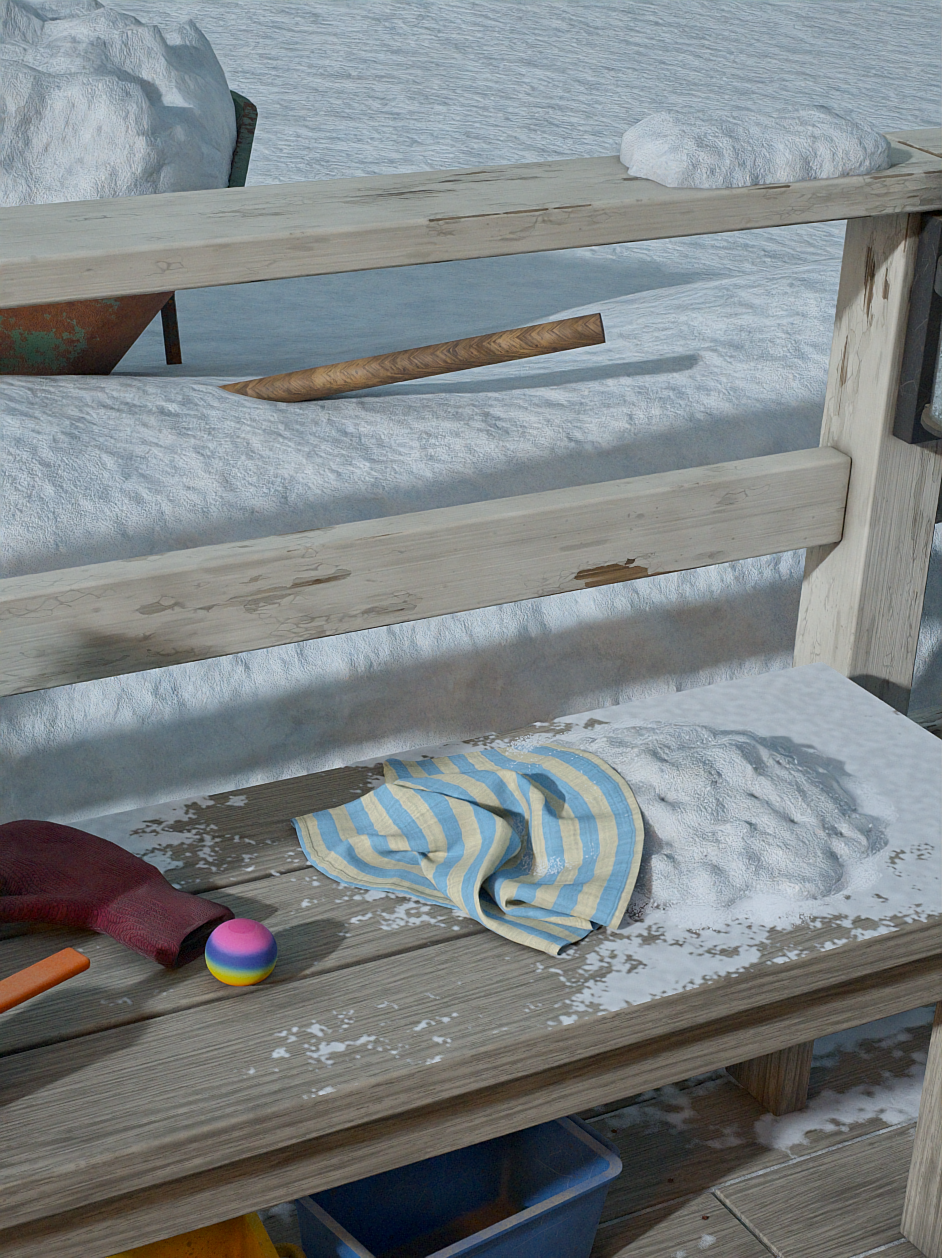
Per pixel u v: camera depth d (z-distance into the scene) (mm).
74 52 2655
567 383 2700
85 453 2419
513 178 1989
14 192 2473
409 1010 1693
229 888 1830
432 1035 1666
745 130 2031
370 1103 1621
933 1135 2122
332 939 1772
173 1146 1548
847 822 1931
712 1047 1838
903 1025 2504
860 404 2241
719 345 2777
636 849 1841
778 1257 2158
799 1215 2209
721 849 1855
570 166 2037
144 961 1731
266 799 1961
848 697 2194
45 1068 1606
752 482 2211
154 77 2716
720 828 1871
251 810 1943
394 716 2348
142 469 2434
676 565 2205
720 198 1990
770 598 2557
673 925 1815
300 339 3309
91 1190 1528
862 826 1937
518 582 2119
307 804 1957
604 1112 2340
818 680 2224
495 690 2398
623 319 2919
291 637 2019
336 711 2324
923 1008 2535
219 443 2502
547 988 1728
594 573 2159
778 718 2147
